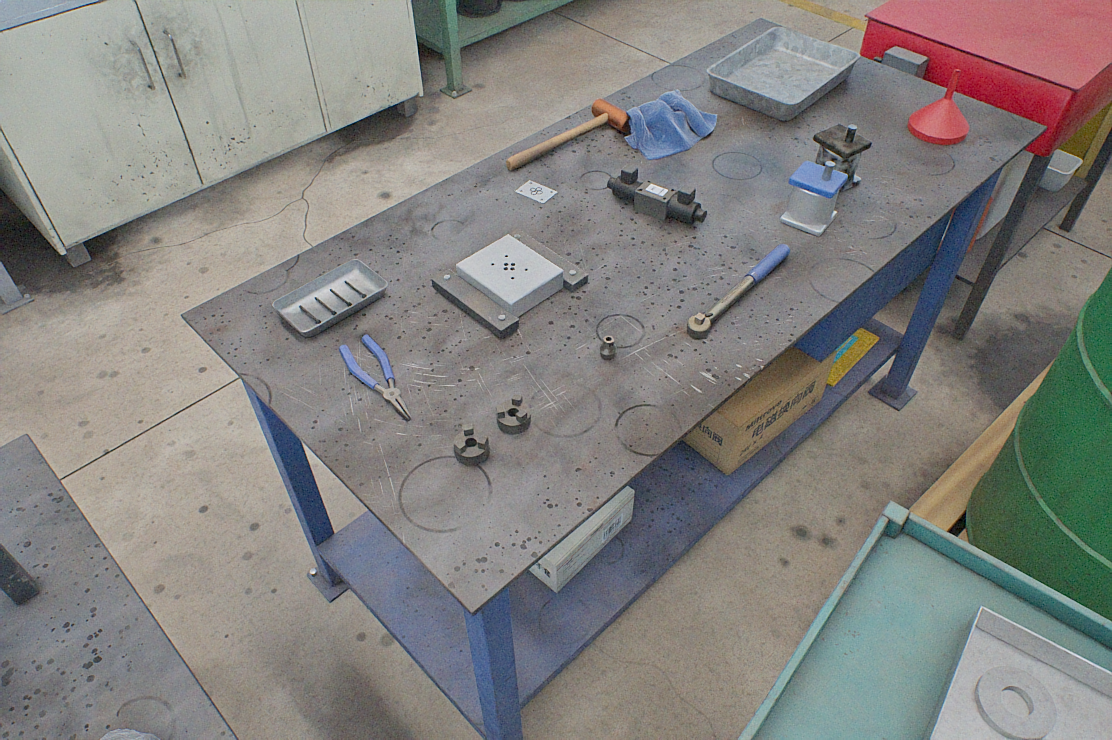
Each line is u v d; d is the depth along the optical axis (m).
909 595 1.084
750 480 1.963
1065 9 2.232
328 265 1.479
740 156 1.714
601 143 1.750
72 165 2.602
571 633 1.703
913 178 1.657
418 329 1.366
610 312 1.392
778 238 1.527
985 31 2.145
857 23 4.053
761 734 0.965
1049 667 1.014
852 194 1.620
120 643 1.049
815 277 1.451
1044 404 1.619
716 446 1.944
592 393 1.268
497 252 1.439
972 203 1.905
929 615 1.065
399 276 1.458
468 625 1.228
